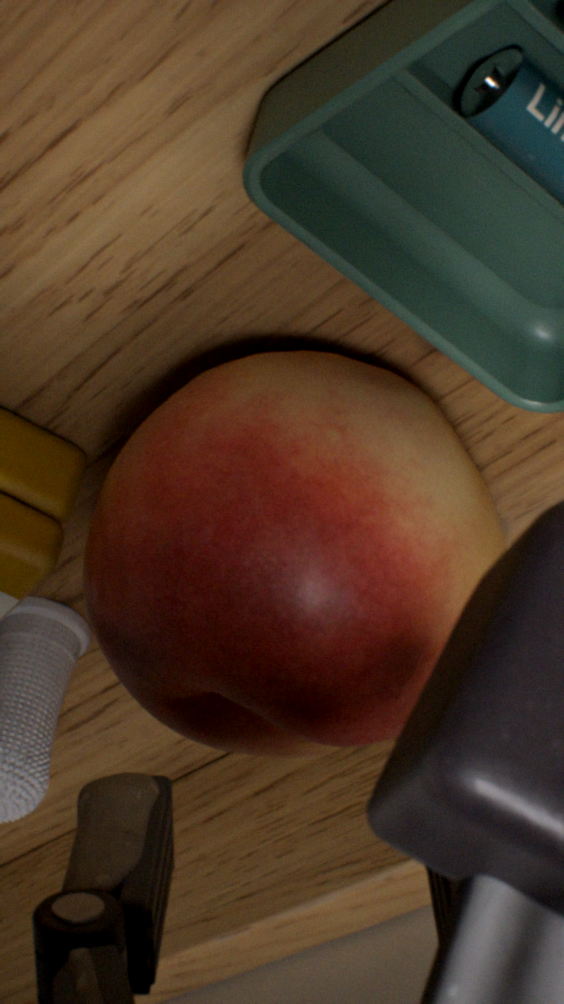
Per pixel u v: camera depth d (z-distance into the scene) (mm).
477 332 371
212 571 359
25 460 432
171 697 382
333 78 327
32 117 367
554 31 319
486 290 375
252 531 358
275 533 357
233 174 370
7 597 433
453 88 339
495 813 133
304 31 340
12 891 604
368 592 358
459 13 304
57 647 492
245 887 496
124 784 290
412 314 360
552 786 133
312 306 395
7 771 469
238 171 369
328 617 357
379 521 360
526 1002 148
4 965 583
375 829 151
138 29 346
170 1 340
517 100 322
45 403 434
